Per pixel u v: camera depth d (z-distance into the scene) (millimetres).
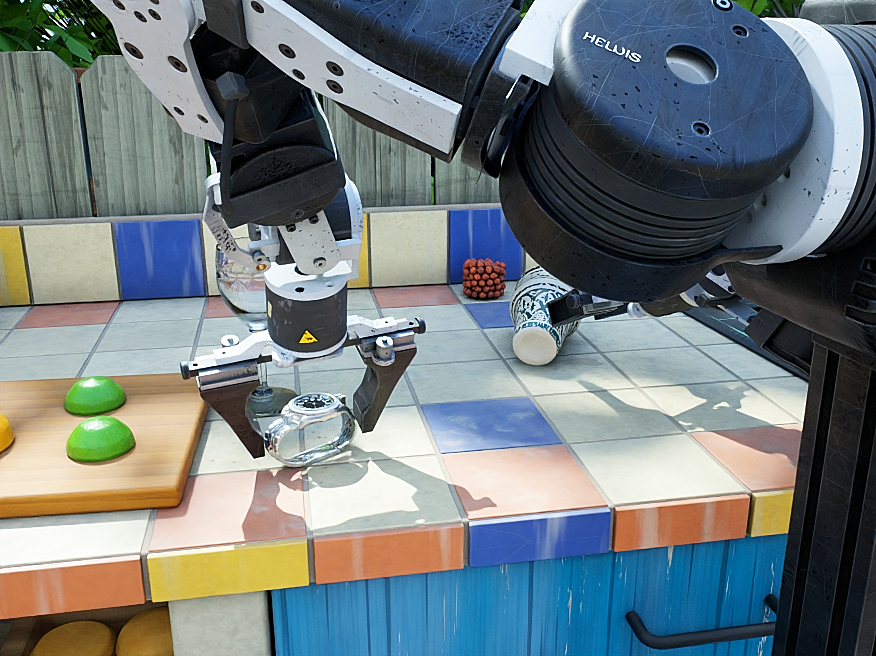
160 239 1090
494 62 342
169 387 780
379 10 328
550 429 735
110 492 601
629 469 665
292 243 521
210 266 1112
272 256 560
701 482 645
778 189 357
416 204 1171
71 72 1044
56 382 792
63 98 1051
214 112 419
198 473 662
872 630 440
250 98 407
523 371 866
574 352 919
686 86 312
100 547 564
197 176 1108
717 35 330
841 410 436
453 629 658
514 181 358
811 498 472
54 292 1086
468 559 604
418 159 1153
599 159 308
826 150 328
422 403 790
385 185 1155
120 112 1068
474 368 875
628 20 325
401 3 331
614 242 337
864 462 432
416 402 794
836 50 332
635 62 313
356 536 579
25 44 2644
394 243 1147
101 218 1074
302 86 446
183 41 371
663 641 651
